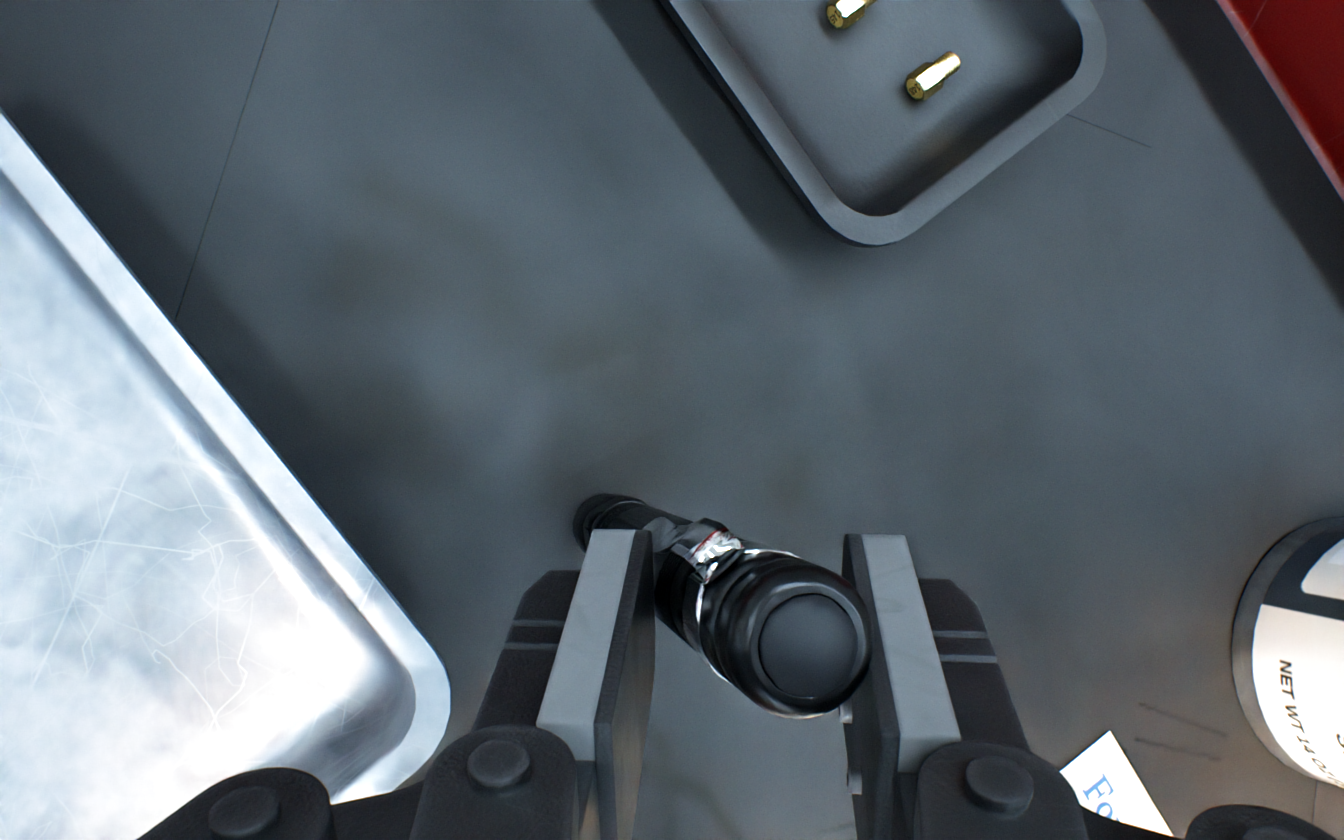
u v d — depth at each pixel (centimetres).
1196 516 24.5
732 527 21.9
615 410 21.4
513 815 7.6
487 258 20.8
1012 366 23.5
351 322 20.2
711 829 21.6
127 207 19.4
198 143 19.7
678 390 21.7
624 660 9.6
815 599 9.2
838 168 22.3
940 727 8.6
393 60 20.5
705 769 21.6
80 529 18.8
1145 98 24.4
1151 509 24.2
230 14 19.9
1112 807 23.7
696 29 20.1
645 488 21.5
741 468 21.9
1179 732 24.2
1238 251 24.9
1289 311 25.2
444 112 20.7
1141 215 24.3
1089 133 24.0
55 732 18.6
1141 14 24.5
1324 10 23.4
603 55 21.5
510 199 21.0
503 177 21.0
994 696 9.5
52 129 19.1
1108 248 24.1
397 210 20.5
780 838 22.0
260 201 19.9
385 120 20.5
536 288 21.1
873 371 22.7
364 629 19.5
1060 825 7.4
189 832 7.5
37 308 18.7
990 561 23.2
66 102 19.2
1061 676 23.5
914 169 22.3
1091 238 24.0
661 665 21.5
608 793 9.0
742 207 22.1
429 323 20.6
